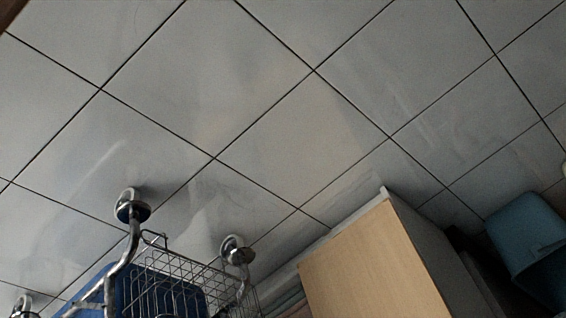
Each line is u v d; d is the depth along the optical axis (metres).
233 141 1.190
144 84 1.040
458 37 1.147
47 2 0.893
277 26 1.025
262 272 1.542
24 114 1.021
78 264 1.335
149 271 1.215
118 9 0.930
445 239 1.556
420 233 1.366
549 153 1.492
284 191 1.337
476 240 1.701
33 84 0.985
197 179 1.240
